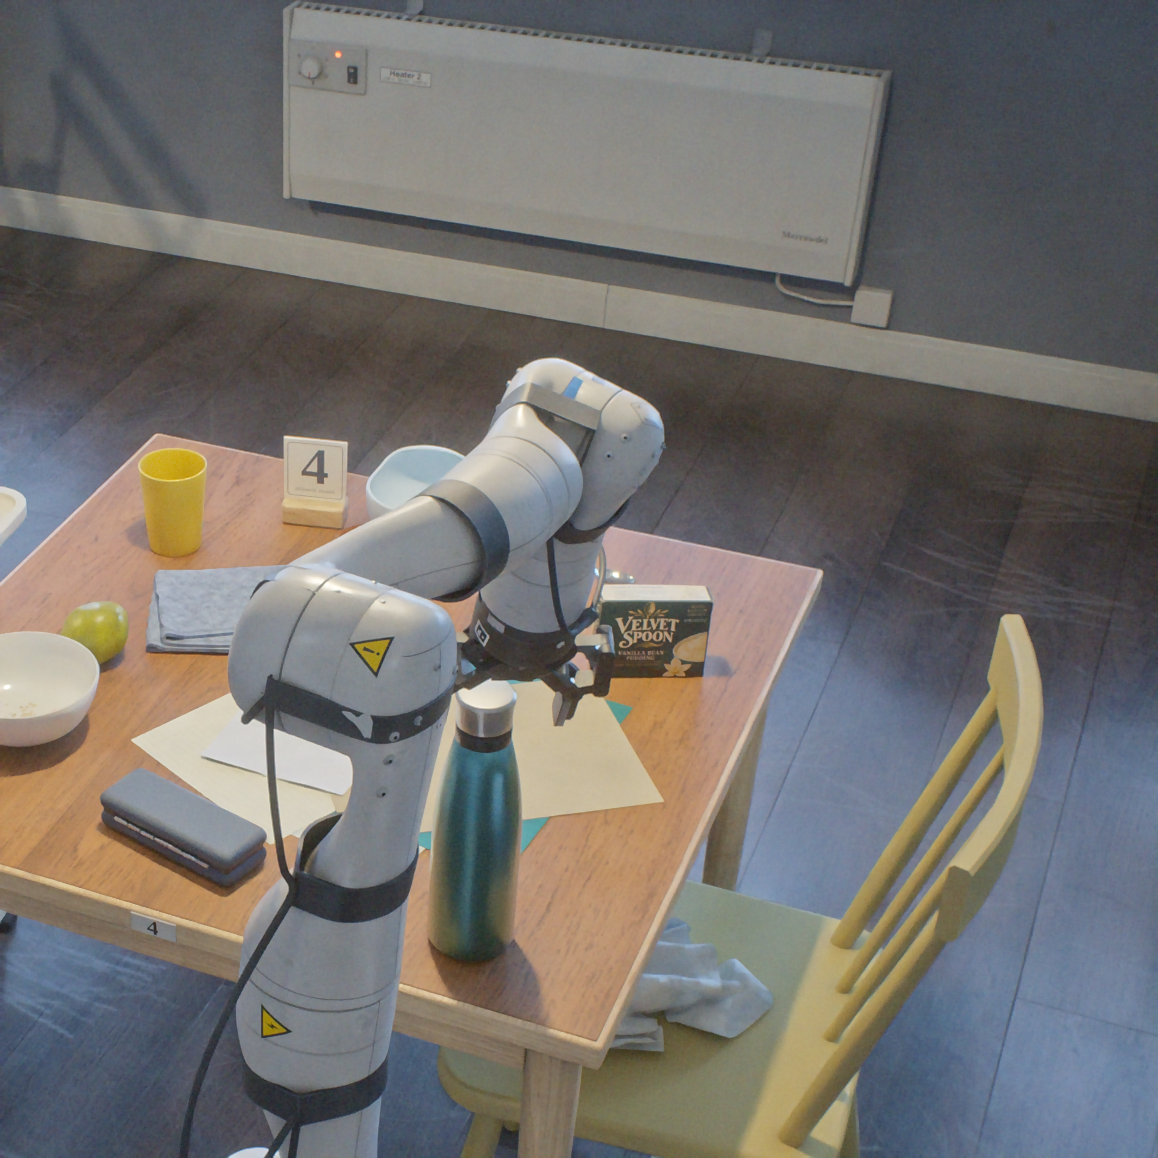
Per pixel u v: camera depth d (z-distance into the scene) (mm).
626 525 3797
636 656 2088
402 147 4347
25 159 4884
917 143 3987
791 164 4015
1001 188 3965
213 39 4510
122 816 1903
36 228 4960
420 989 1746
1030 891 2953
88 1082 2696
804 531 3765
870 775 3179
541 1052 1716
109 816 1919
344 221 4608
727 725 2035
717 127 4039
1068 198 3922
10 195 4947
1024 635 1953
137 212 4819
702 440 4049
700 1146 1979
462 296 4568
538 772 1979
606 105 4111
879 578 3630
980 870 1699
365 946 1159
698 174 4105
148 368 4362
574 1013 1716
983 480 3897
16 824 1937
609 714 2052
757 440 4044
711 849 2447
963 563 3663
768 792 3151
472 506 1197
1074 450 3981
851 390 4203
